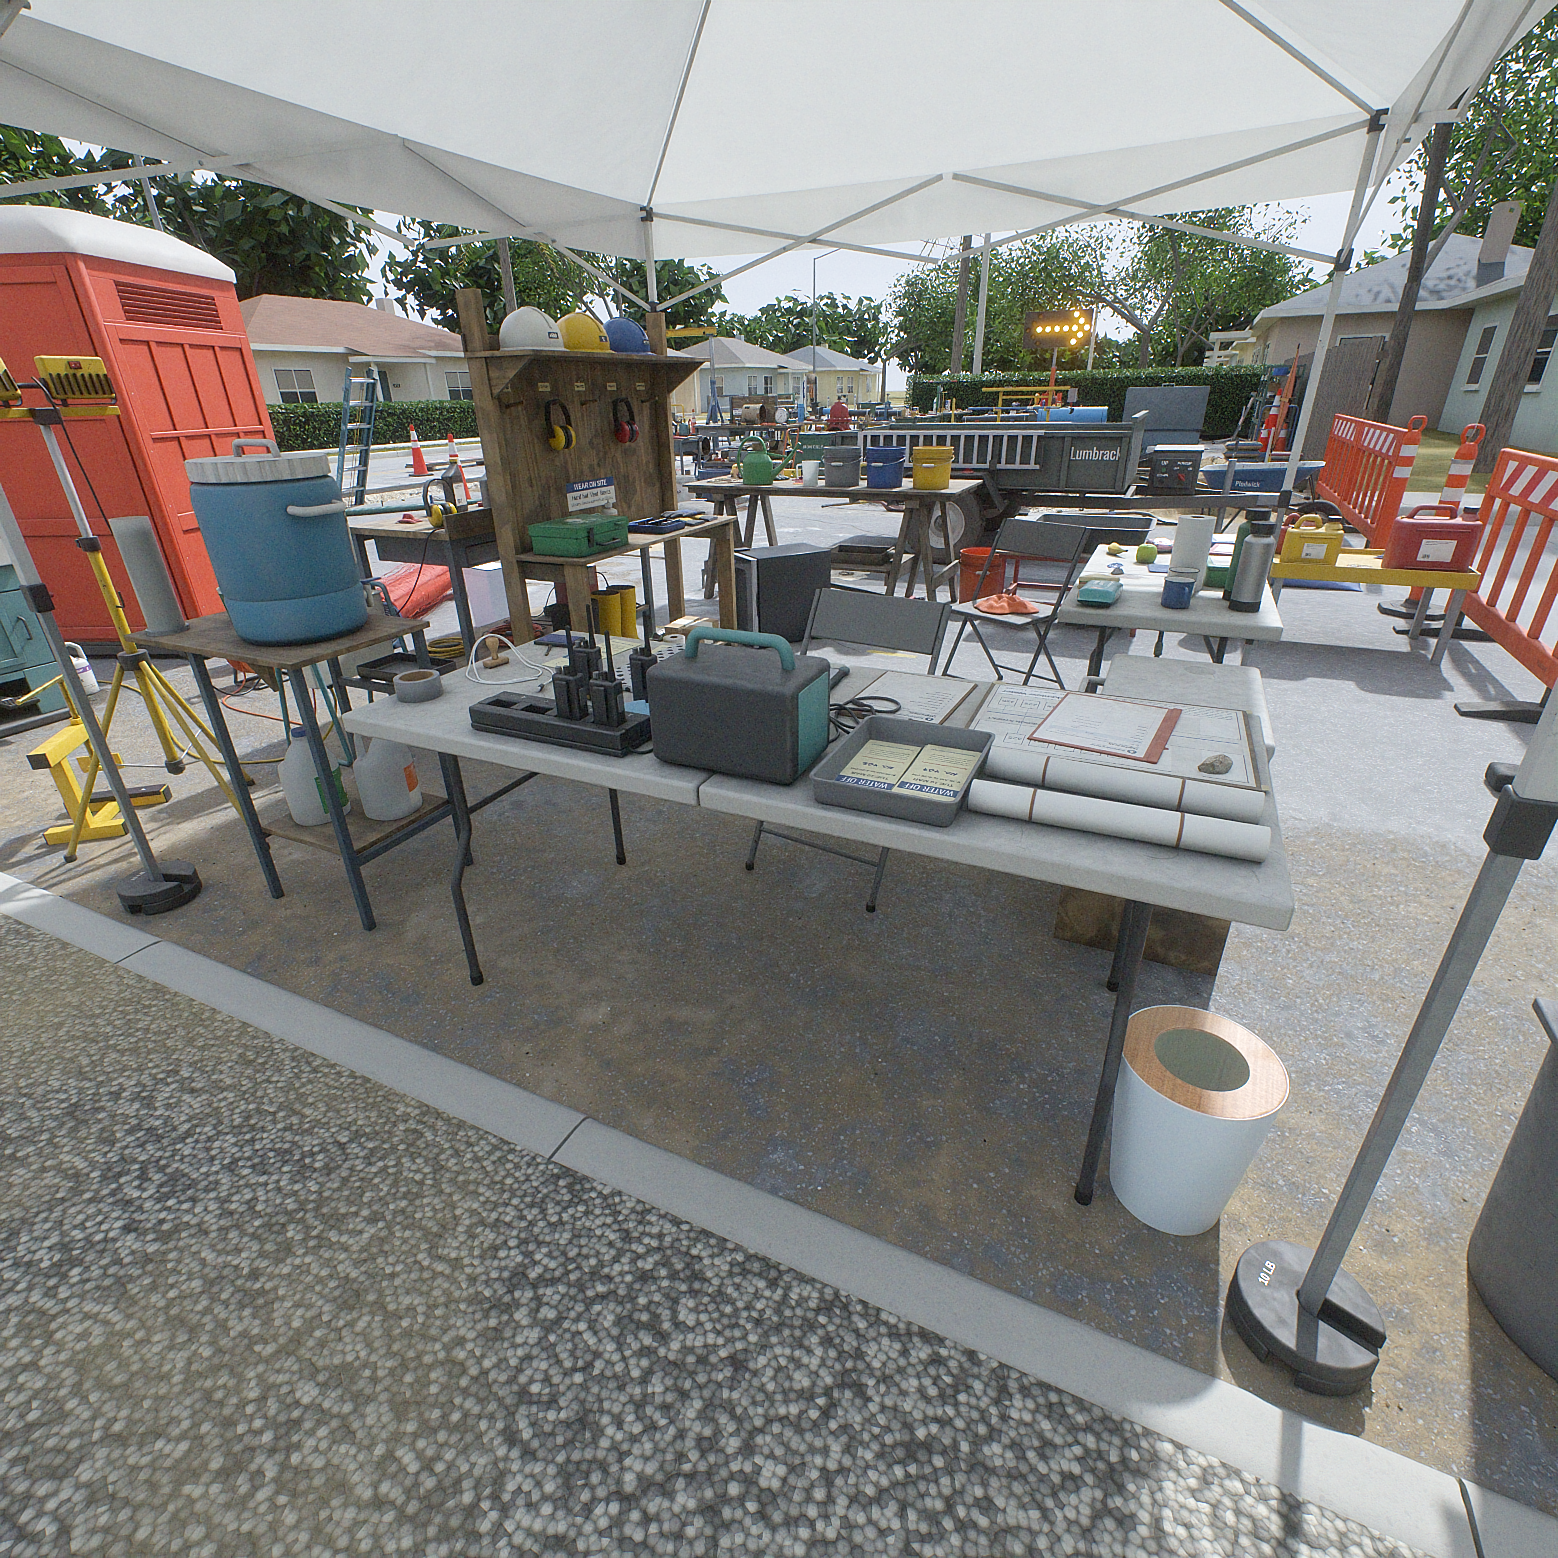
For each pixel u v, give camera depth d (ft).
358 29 7.312
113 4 6.311
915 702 5.759
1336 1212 3.814
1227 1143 4.192
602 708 4.999
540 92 9.085
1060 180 10.569
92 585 14.985
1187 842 3.826
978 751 4.901
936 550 22.362
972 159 10.702
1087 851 3.901
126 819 7.629
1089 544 15.501
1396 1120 3.465
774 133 10.729
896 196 11.304
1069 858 3.847
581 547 10.485
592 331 10.545
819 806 4.378
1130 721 5.276
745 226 12.461
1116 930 6.906
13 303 12.972
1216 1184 4.391
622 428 12.343
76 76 6.482
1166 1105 4.234
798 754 4.534
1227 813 4.081
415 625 7.291
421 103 8.577
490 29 7.884
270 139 7.863
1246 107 9.281
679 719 4.674
